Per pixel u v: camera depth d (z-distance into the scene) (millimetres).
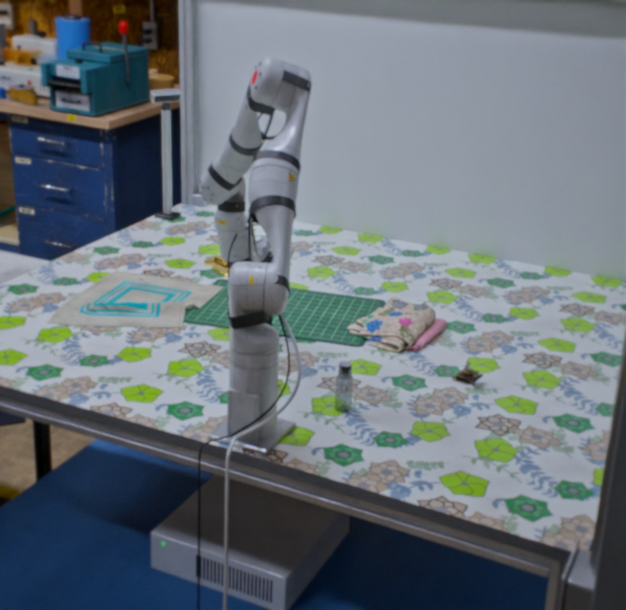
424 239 3053
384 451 1947
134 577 2551
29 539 2681
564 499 1825
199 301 2578
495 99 2831
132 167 4407
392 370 2267
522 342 2434
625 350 865
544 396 2183
